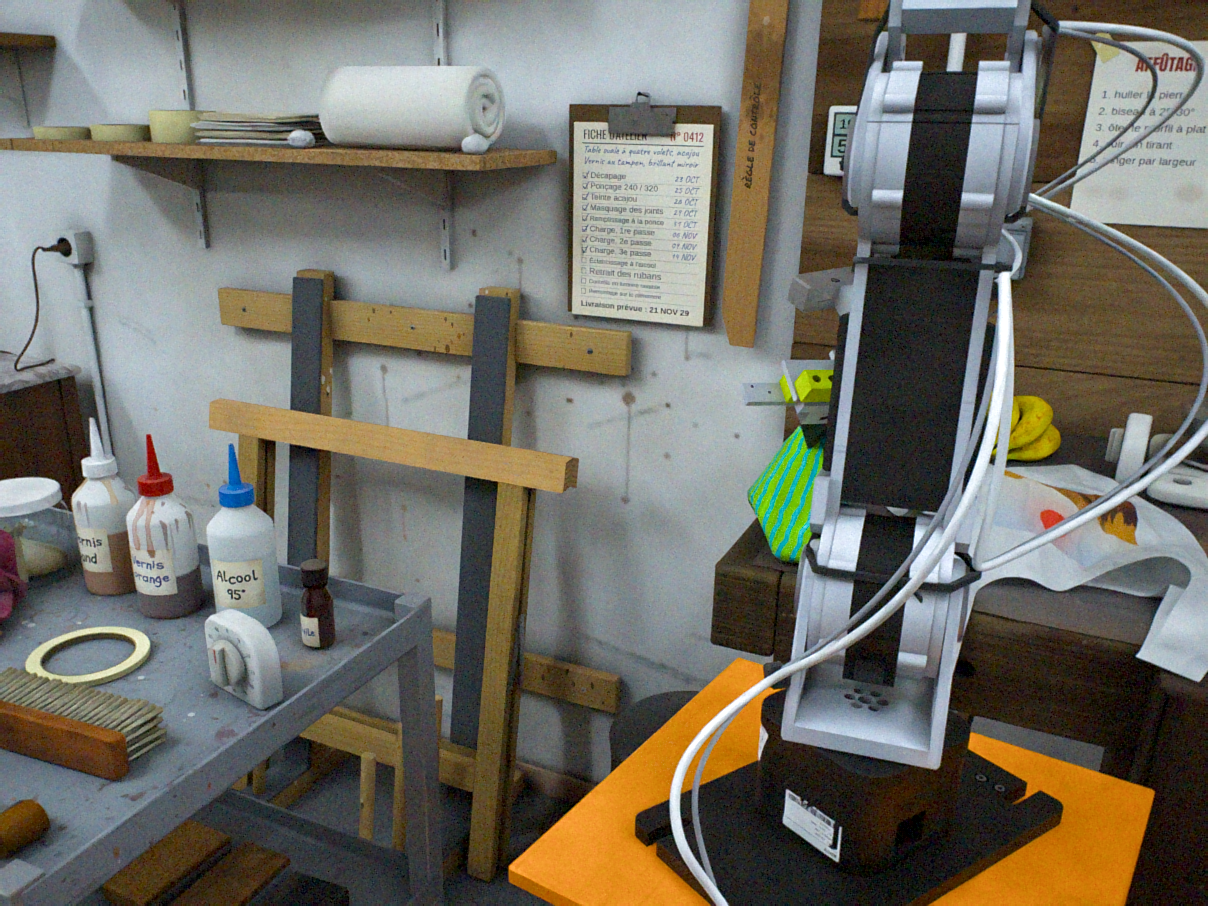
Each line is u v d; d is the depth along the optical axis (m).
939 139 0.457
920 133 0.460
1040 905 0.523
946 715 0.508
